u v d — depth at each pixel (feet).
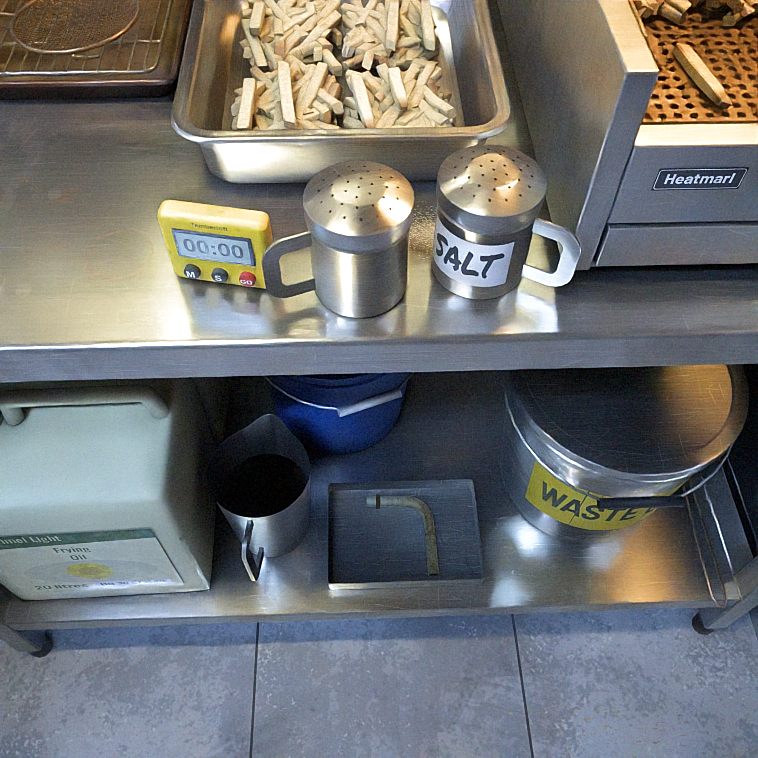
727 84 1.897
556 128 1.801
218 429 4.027
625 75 1.349
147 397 2.888
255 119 2.048
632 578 3.751
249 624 4.251
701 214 1.637
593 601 3.681
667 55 1.953
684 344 1.760
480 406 4.339
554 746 3.897
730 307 1.775
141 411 3.024
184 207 1.646
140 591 3.595
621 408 3.164
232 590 3.699
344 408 3.513
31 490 2.820
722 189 1.579
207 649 4.169
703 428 3.112
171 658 4.139
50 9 2.513
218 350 1.715
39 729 3.925
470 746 3.894
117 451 2.917
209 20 2.162
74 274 1.820
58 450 2.917
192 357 1.734
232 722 3.952
